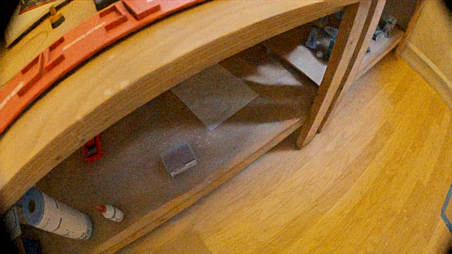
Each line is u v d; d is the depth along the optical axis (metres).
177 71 0.212
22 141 0.157
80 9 0.306
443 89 1.214
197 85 0.950
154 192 0.714
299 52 1.055
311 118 0.874
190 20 0.233
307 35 1.137
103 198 0.697
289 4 0.252
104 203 0.688
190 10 0.247
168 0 0.245
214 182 0.751
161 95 0.931
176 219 0.931
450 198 0.842
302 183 1.003
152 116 0.876
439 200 0.856
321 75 0.971
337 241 0.844
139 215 0.671
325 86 0.707
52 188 0.705
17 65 0.241
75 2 0.339
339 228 0.876
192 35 0.217
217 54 0.229
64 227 0.482
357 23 0.486
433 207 0.843
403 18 1.264
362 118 1.179
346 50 0.566
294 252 0.838
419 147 1.056
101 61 0.206
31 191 0.417
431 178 0.939
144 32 0.227
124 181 0.734
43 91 0.183
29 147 0.153
